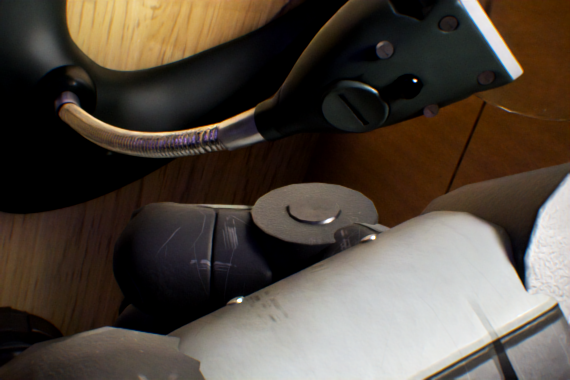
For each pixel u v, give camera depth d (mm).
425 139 362
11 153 377
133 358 86
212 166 433
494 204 109
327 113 234
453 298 95
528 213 100
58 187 395
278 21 410
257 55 407
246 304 98
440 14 210
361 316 93
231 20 407
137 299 180
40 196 398
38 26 361
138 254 177
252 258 174
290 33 409
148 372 85
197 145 265
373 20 219
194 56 404
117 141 300
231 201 444
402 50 217
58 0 367
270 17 412
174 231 177
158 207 183
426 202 354
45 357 88
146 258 176
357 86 224
